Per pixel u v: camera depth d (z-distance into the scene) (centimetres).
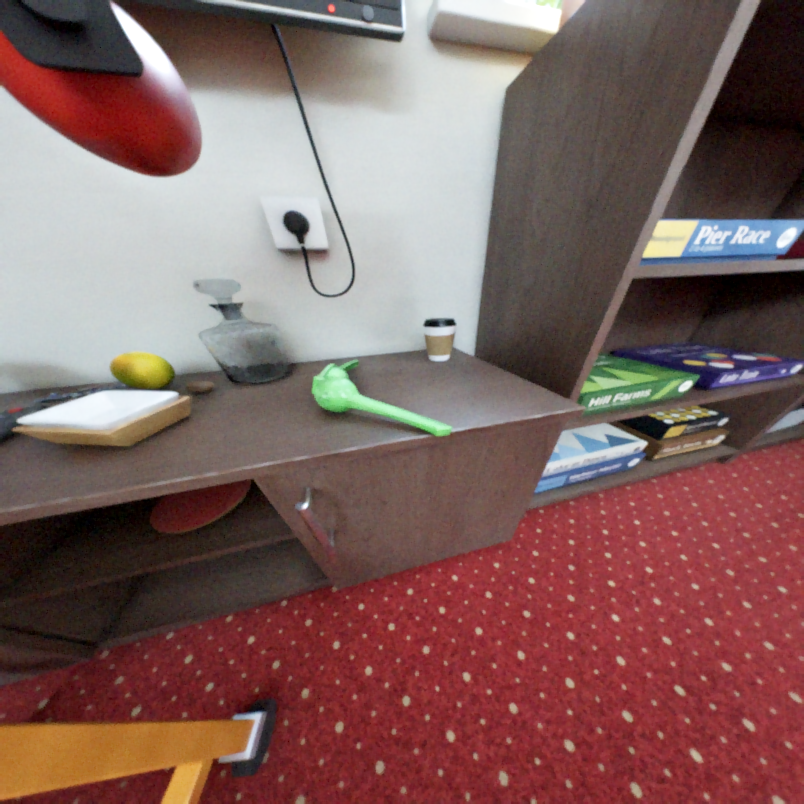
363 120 38.4
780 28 30.0
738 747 34.1
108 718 38.9
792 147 54.6
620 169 27.9
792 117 48.1
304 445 26.7
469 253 53.6
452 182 45.6
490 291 55.2
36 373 47.2
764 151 53.6
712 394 56.8
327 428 29.7
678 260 35.3
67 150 33.4
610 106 27.4
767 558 56.1
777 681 39.4
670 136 23.7
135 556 37.1
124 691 41.5
